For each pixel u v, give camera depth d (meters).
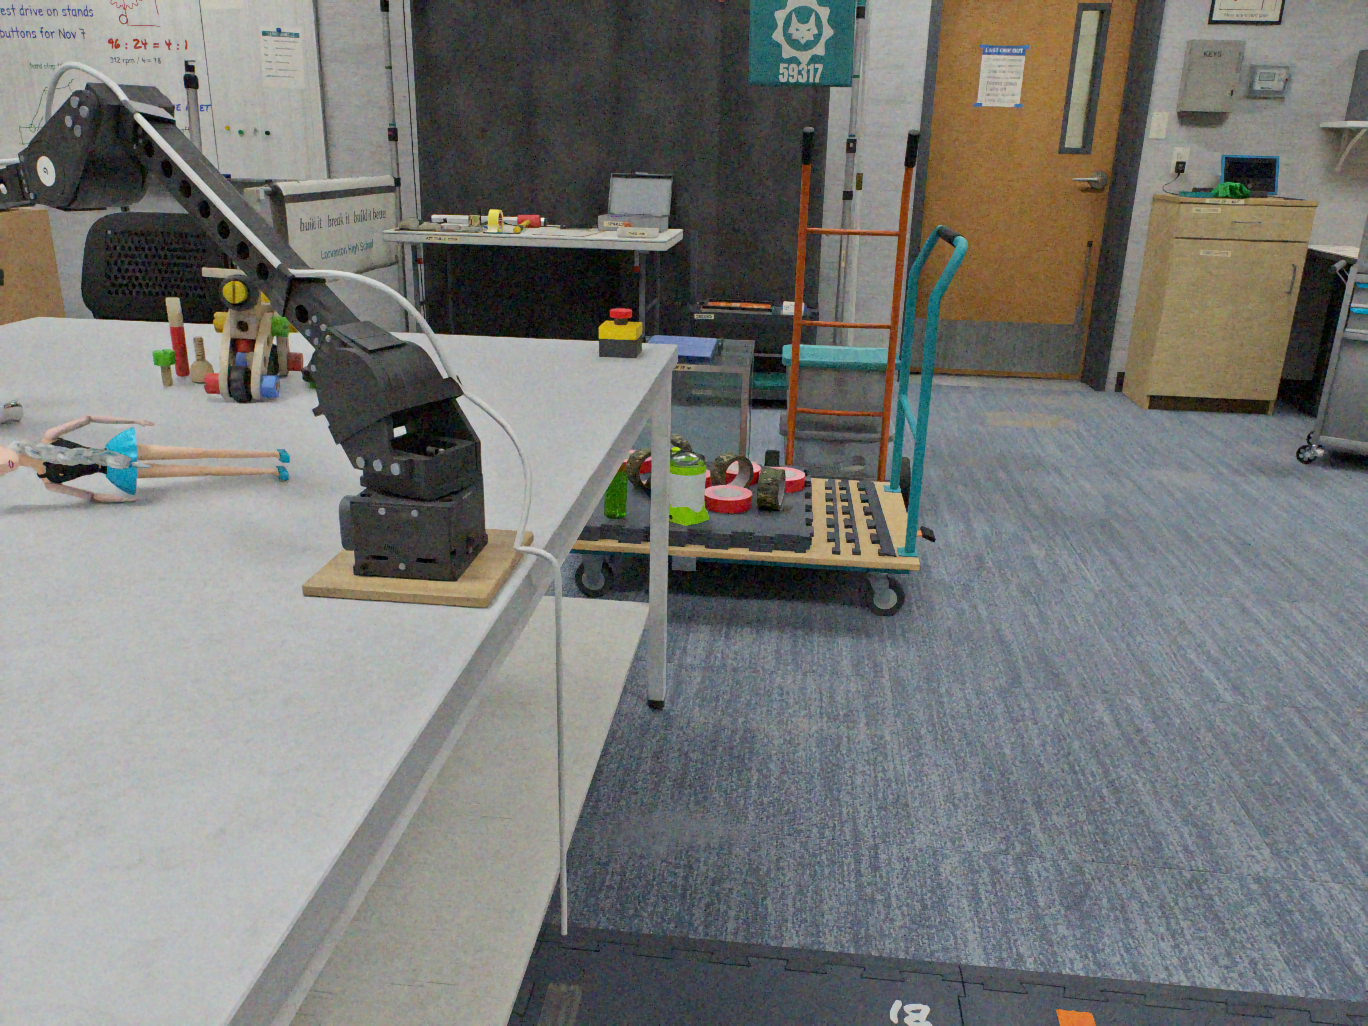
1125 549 3.201
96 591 0.883
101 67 5.327
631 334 1.869
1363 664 2.511
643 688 2.318
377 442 0.876
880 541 2.709
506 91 4.917
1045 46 5.032
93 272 3.183
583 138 4.946
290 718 0.699
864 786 1.983
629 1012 1.442
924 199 5.106
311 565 0.947
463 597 0.866
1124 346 5.238
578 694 1.822
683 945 1.567
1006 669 2.443
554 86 4.884
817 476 3.500
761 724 2.186
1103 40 4.993
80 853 0.564
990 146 5.200
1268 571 3.059
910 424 2.735
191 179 0.908
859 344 5.376
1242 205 4.613
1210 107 4.788
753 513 2.799
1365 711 2.297
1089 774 2.039
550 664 1.924
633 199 4.954
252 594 0.884
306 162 5.369
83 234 5.633
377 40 5.154
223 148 5.392
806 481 3.086
